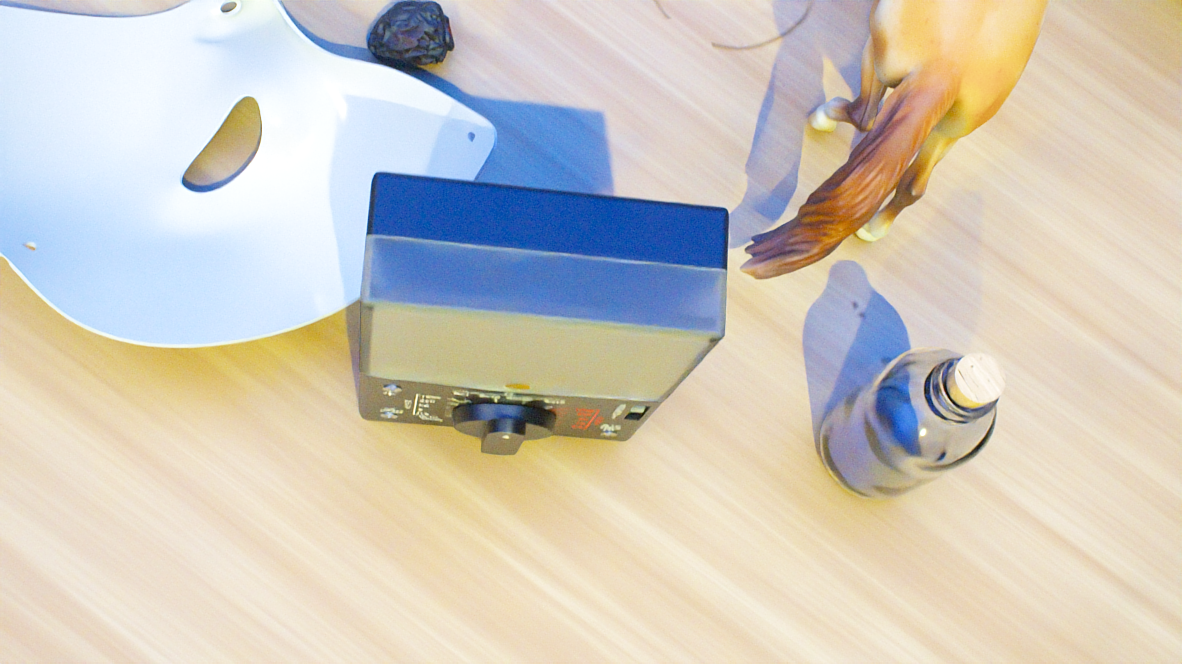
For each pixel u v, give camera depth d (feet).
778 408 1.791
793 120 1.900
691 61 1.903
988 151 1.927
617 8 1.908
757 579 1.729
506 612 1.678
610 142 1.855
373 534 1.681
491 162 1.825
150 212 1.704
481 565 1.688
